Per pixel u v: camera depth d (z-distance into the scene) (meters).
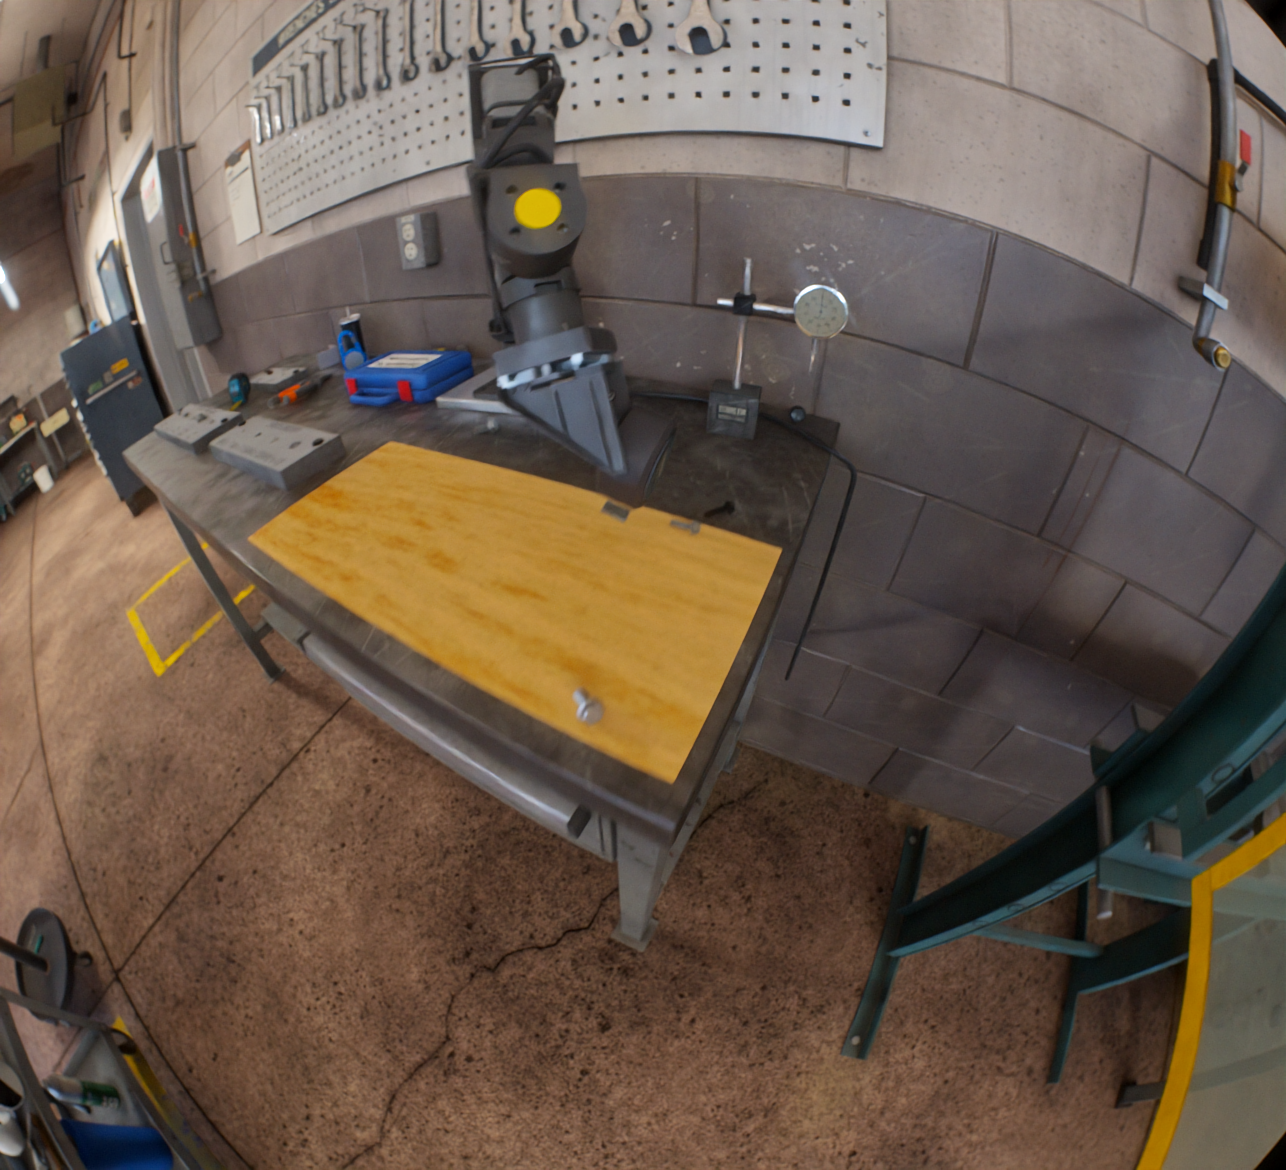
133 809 0.948
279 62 0.495
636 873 0.476
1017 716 0.747
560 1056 0.689
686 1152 0.518
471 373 0.747
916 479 0.628
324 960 0.783
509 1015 0.751
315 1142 0.433
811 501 0.467
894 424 0.600
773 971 0.812
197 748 1.157
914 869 0.930
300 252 0.908
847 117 0.353
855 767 1.083
